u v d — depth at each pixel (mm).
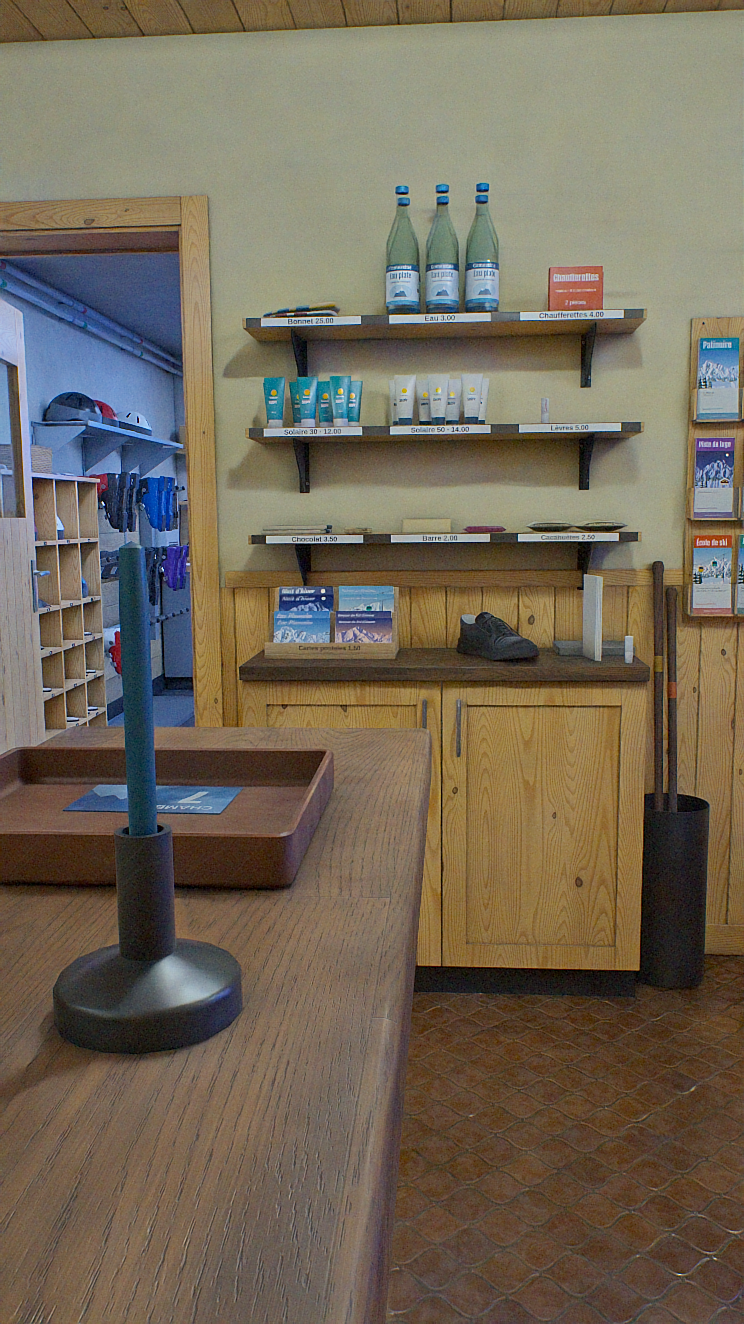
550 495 2908
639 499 2892
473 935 2736
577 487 2900
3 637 3701
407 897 450
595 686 2615
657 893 2812
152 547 6725
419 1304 1712
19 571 3910
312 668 2636
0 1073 309
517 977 2803
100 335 6173
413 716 2668
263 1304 217
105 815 560
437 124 2797
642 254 2804
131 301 6036
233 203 2864
